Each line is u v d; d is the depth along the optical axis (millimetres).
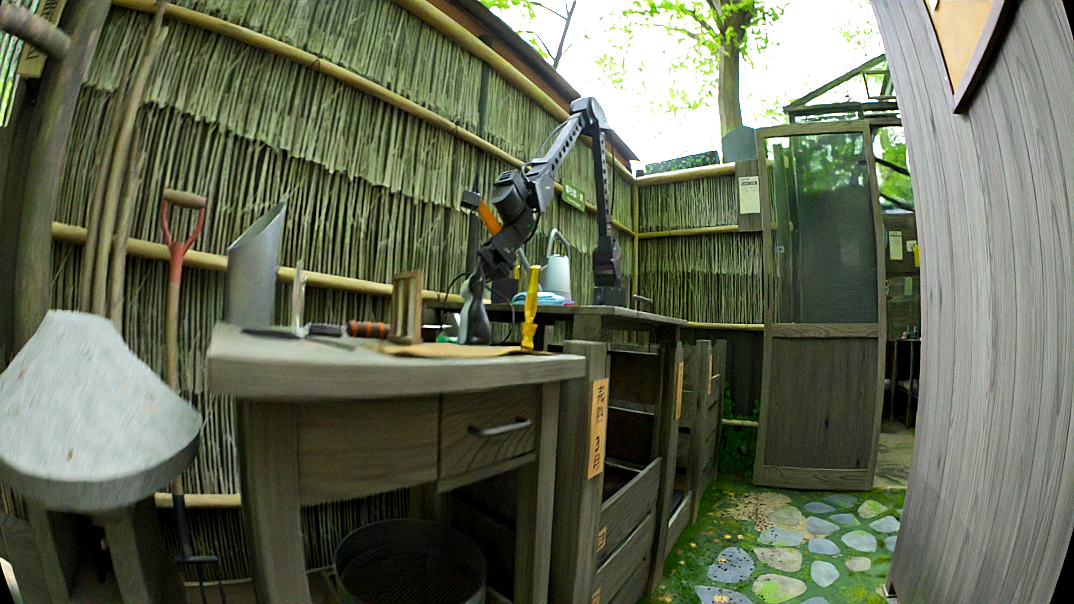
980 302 340
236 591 605
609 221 1179
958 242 454
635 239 2755
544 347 1548
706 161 2568
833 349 1664
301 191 913
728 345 2234
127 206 410
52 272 249
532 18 2482
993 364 265
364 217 1089
